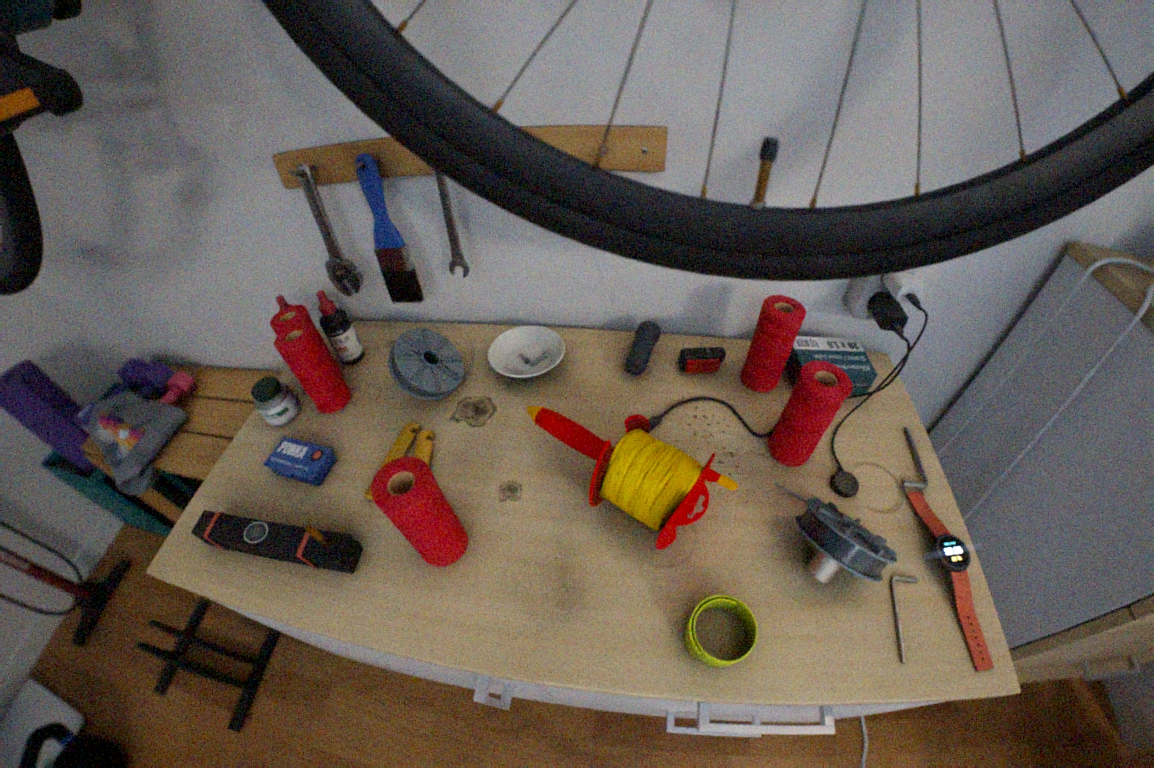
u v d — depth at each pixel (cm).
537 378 58.9
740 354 61.0
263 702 75.8
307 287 68.8
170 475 99.4
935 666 31.6
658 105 42.8
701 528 43.2
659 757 70.8
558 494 46.6
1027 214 21.6
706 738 72.5
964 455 62.9
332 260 57.3
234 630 86.2
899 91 36.7
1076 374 41.8
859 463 47.4
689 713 56.7
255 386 51.7
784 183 47.1
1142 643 39.7
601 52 39.4
